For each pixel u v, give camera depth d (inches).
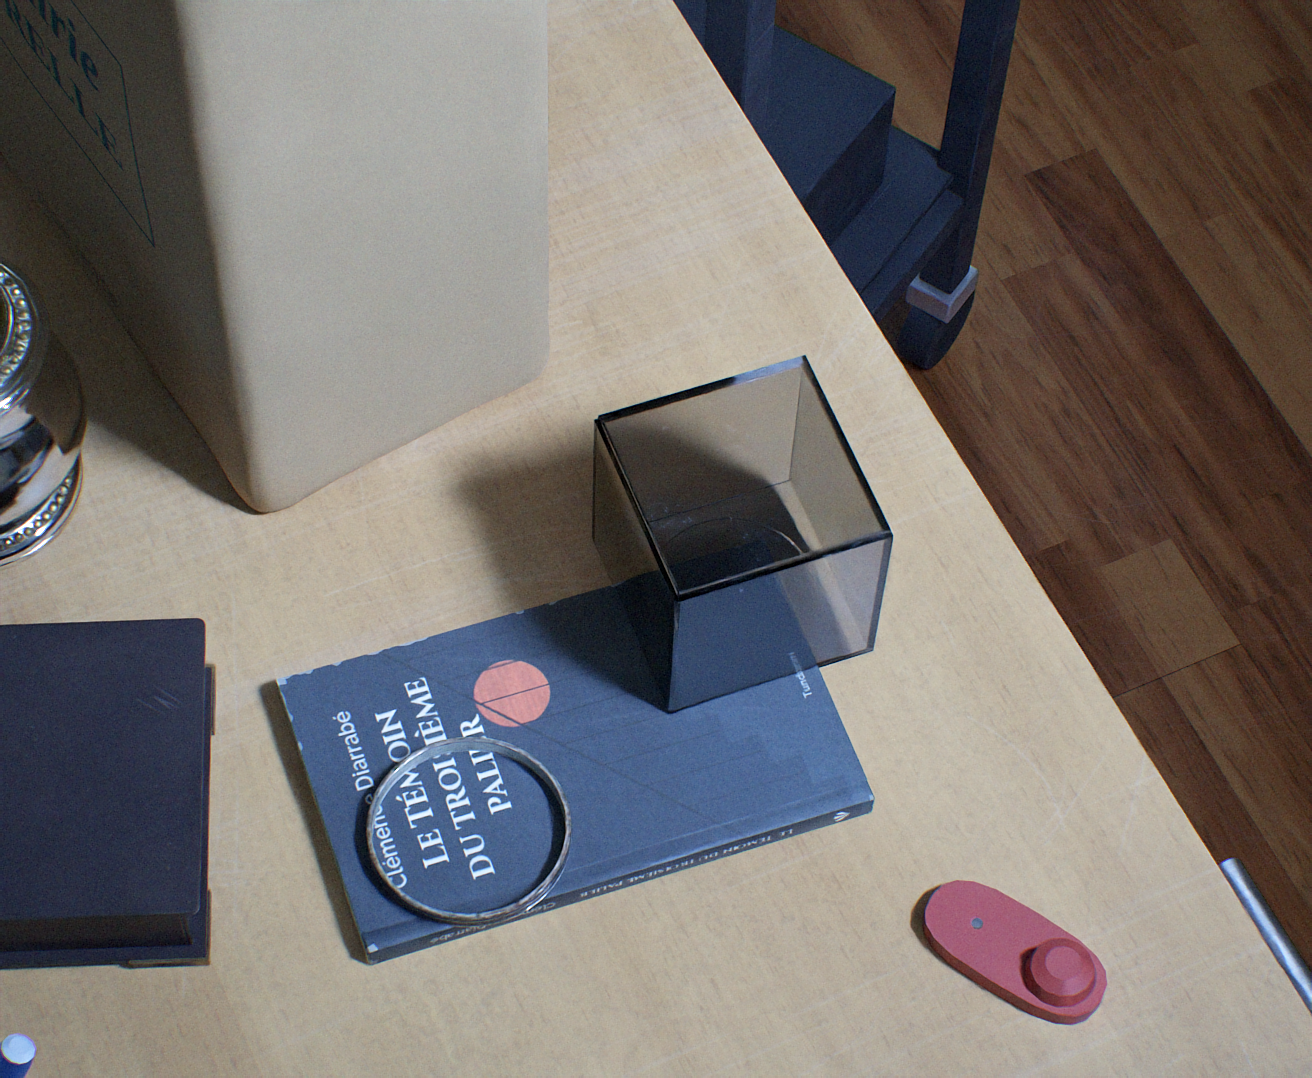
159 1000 39.62
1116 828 41.30
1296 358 89.99
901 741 41.90
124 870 38.89
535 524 43.57
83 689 40.23
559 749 41.22
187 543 43.24
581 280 45.84
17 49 42.01
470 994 39.78
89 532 43.29
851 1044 39.57
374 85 37.31
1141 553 86.32
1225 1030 39.81
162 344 43.35
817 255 46.20
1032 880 40.86
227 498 43.65
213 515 43.50
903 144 82.72
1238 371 89.69
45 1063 39.13
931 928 40.11
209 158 36.50
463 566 43.17
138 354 44.91
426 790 40.84
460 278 41.60
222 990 39.72
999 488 87.33
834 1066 39.40
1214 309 90.85
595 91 47.75
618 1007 39.75
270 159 37.16
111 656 40.50
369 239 39.66
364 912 39.89
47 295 45.42
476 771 41.01
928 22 96.39
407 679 41.69
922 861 40.96
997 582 43.27
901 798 41.45
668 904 40.53
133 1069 39.12
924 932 40.35
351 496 43.73
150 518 43.44
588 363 45.05
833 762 41.23
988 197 92.81
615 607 42.38
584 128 47.36
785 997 39.88
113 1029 39.40
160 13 34.66
